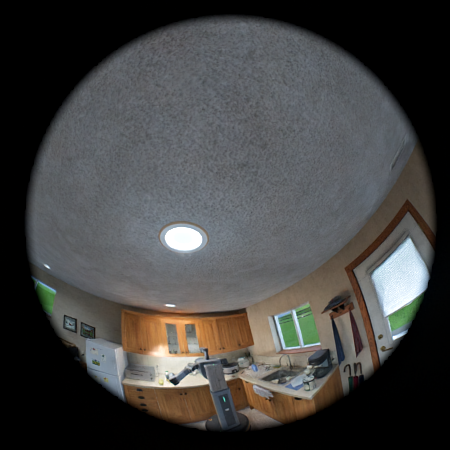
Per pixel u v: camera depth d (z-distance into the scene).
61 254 0.355
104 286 0.825
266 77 0.145
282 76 0.139
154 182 0.293
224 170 0.315
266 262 0.764
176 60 0.089
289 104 0.197
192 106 0.185
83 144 0.130
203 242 0.501
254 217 0.458
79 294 1.026
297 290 1.538
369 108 0.134
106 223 0.333
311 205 0.468
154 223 0.390
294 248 0.714
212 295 1.140
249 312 2.331
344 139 0.257
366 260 0.777
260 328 1.916
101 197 0.261
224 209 0.408
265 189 0.379
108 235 0.374
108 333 0.984
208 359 1.034
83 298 1.051
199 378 1.024
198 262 0.615
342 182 0.400
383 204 0.641
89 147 0.147
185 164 0.282
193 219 0.413
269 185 0.371
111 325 1.145
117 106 0.119
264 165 0.321
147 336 1.275
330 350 0.683
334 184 0.403
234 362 1.500
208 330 1.852
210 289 0.976
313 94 0.165
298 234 0.607
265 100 0.192
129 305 1.600
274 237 0.576
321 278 1.261
